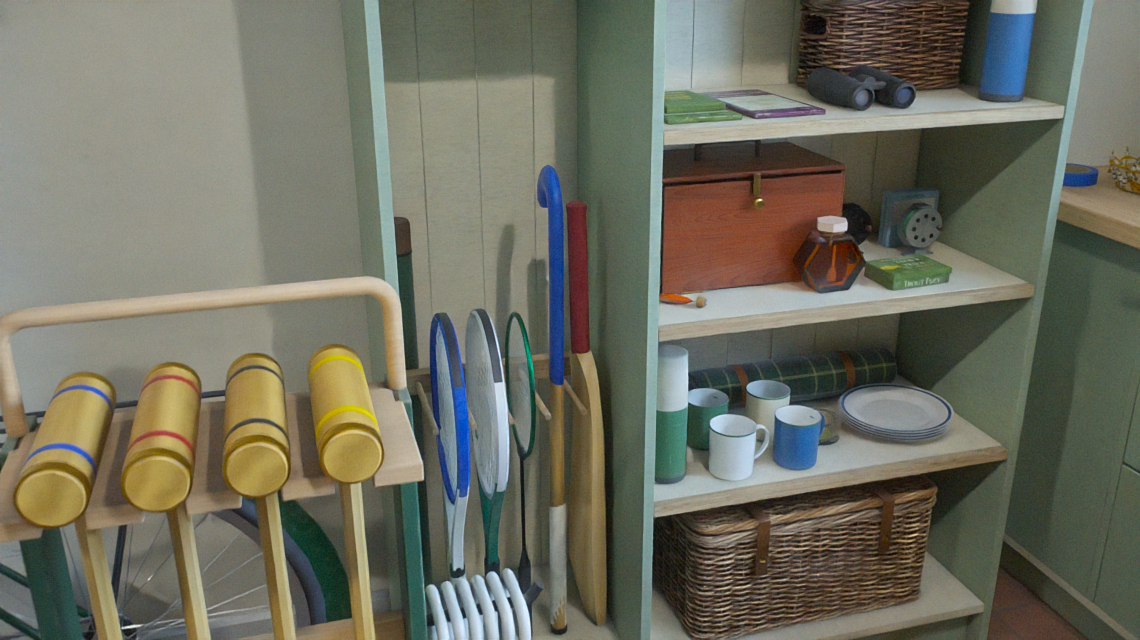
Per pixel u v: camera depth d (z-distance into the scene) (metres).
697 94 1.751
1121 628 2.027
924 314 2.185
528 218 1.951
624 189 1.693
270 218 1.829
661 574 2.128
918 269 1.849
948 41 1.883
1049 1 1.749
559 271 1.722
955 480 2.144
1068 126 1.752
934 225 2.005
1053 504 2.173
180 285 1.825
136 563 1.981
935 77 1.897
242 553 2.036
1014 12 1.717
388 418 1.150
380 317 1.648
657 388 1.795
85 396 1.082
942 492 2.192
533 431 1.751
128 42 1.670
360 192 1.765
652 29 1.498
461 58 1.815
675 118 1.606
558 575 1.961
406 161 1.849
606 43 1.702
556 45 1.854
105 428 1.068
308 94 1.775
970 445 1.987
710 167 1.820
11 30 1.618
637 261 1.669
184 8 1.676
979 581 2.103
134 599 2.005
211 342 1.875
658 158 1.562
